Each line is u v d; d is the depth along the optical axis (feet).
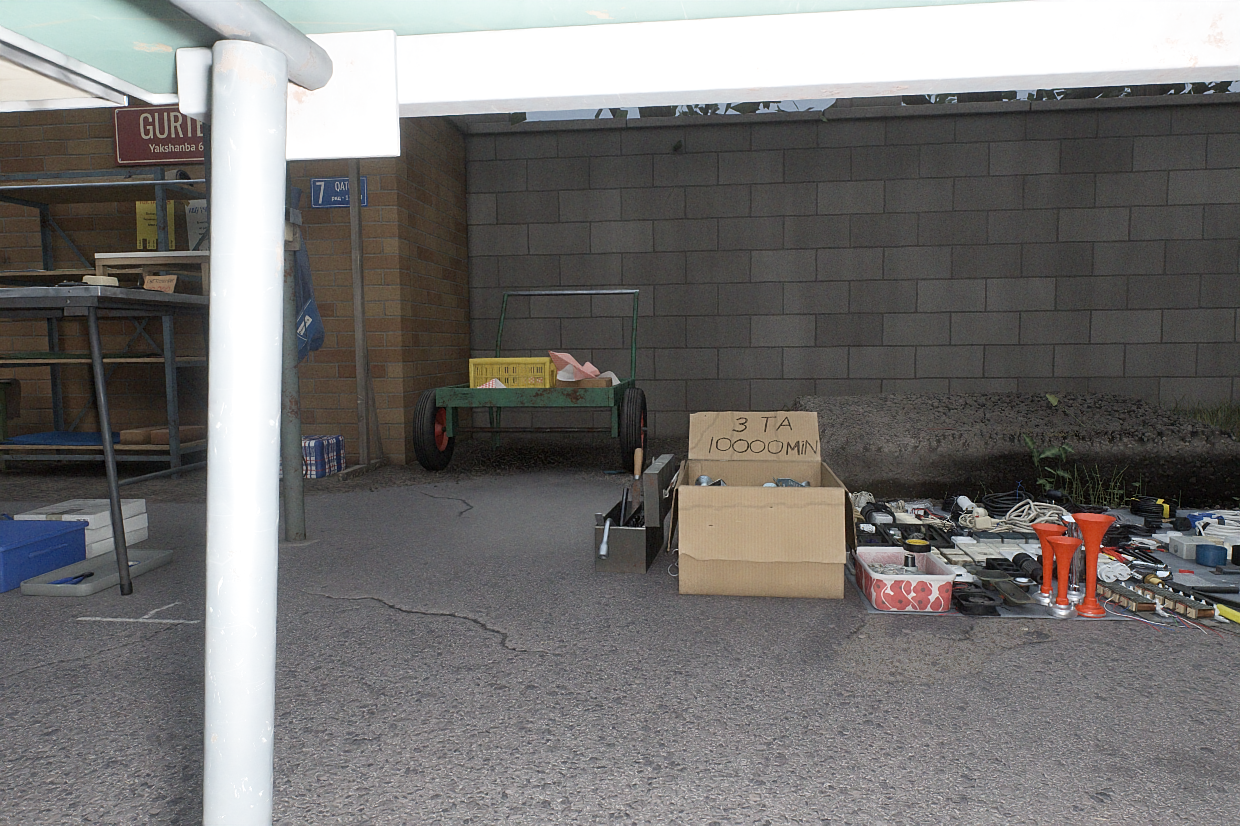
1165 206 15.153
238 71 0.799
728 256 16.135
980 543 7.334
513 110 1.010
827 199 15.831
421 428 12.030
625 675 4.763
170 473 7.013
